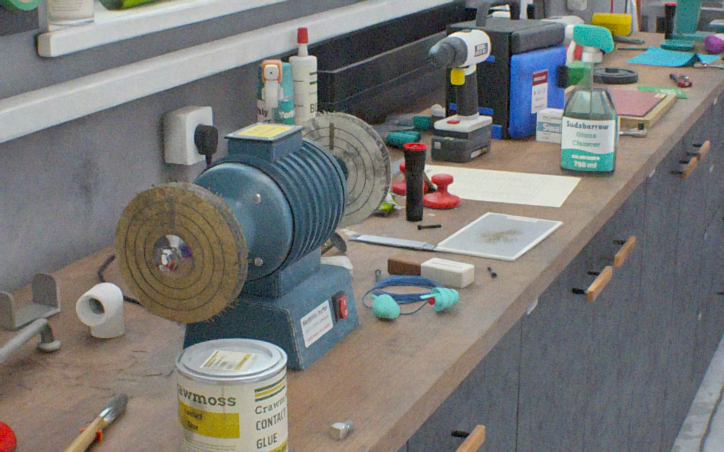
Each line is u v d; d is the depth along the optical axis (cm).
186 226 136.3
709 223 360.6
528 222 208.8
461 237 200.8
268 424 120.8
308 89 235.9
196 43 216.1
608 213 223.7
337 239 193.6
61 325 164.6
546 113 265.7
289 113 228.1
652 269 280.7
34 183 179.6
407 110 298.9
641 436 293.5
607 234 232.7
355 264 189.1
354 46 275.8
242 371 119.3
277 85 213.6
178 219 136.5
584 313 222.3
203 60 207.6
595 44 233.8
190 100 216.4
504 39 263.3
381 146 170.8
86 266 188.0
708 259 366.1
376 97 290.6
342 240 192.6
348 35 272.8
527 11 375.9
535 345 193.7
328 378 148.6
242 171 146.9
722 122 363.3
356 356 155.1
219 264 135.9
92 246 194.6
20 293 176.4
